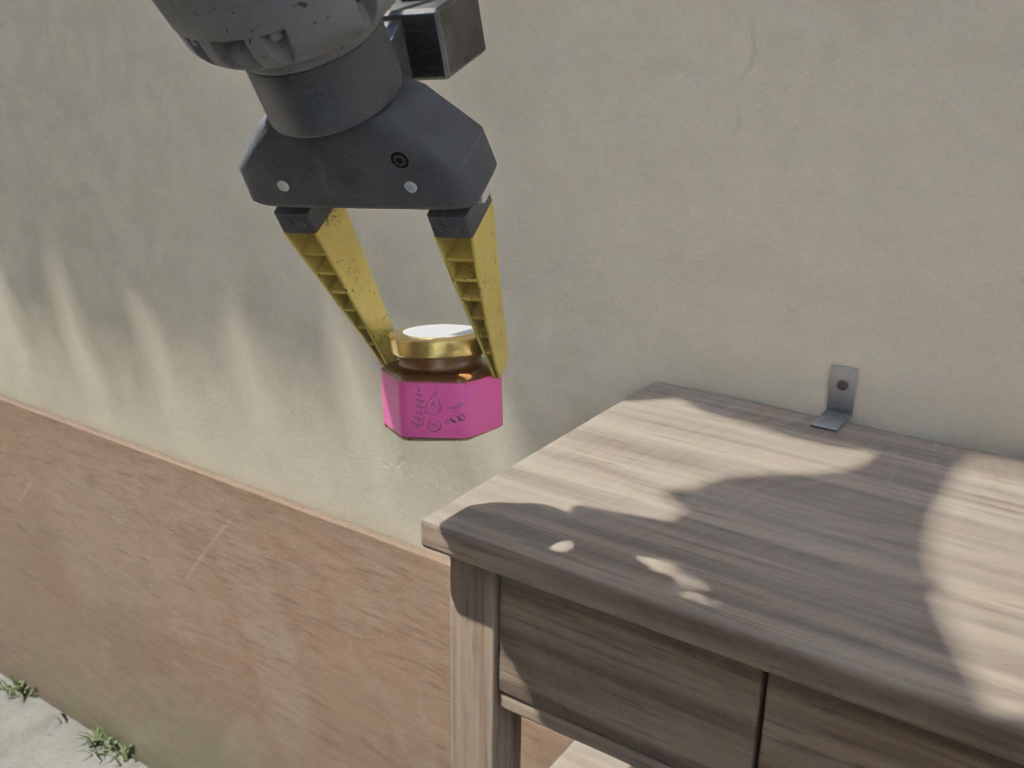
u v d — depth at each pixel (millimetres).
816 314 752
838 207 722
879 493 628
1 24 1246
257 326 1122
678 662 528
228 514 1228
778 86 723
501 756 636
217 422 1211
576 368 890
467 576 596
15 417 1466
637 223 817
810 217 735
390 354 556
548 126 840
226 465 1224
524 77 841
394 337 527
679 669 529
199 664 1359
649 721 550
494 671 606
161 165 1142
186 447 1262
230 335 1153
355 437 1079
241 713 1332
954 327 698
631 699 553
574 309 874
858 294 730
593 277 855
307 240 501
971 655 463
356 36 376
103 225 1236
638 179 806
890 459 680
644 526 581
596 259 848
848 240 724
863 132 698
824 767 493
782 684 494
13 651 1684
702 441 705
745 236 768
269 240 1073
